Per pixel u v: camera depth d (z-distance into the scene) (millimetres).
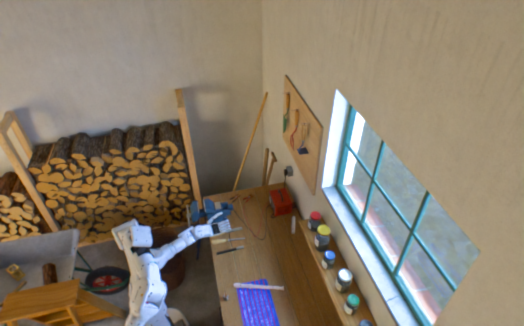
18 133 2977
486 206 943
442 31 993
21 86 2831
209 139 3592
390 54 1257
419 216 1404
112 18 2682
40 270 3007
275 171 3419
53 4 2531
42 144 3190
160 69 3017
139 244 1751
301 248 2520
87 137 3173
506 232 895
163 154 3130
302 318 2131
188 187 3451
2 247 2975
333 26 1665
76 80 2908
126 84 3029
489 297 989
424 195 1350
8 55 2670
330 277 1942
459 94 971
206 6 2790
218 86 3244
